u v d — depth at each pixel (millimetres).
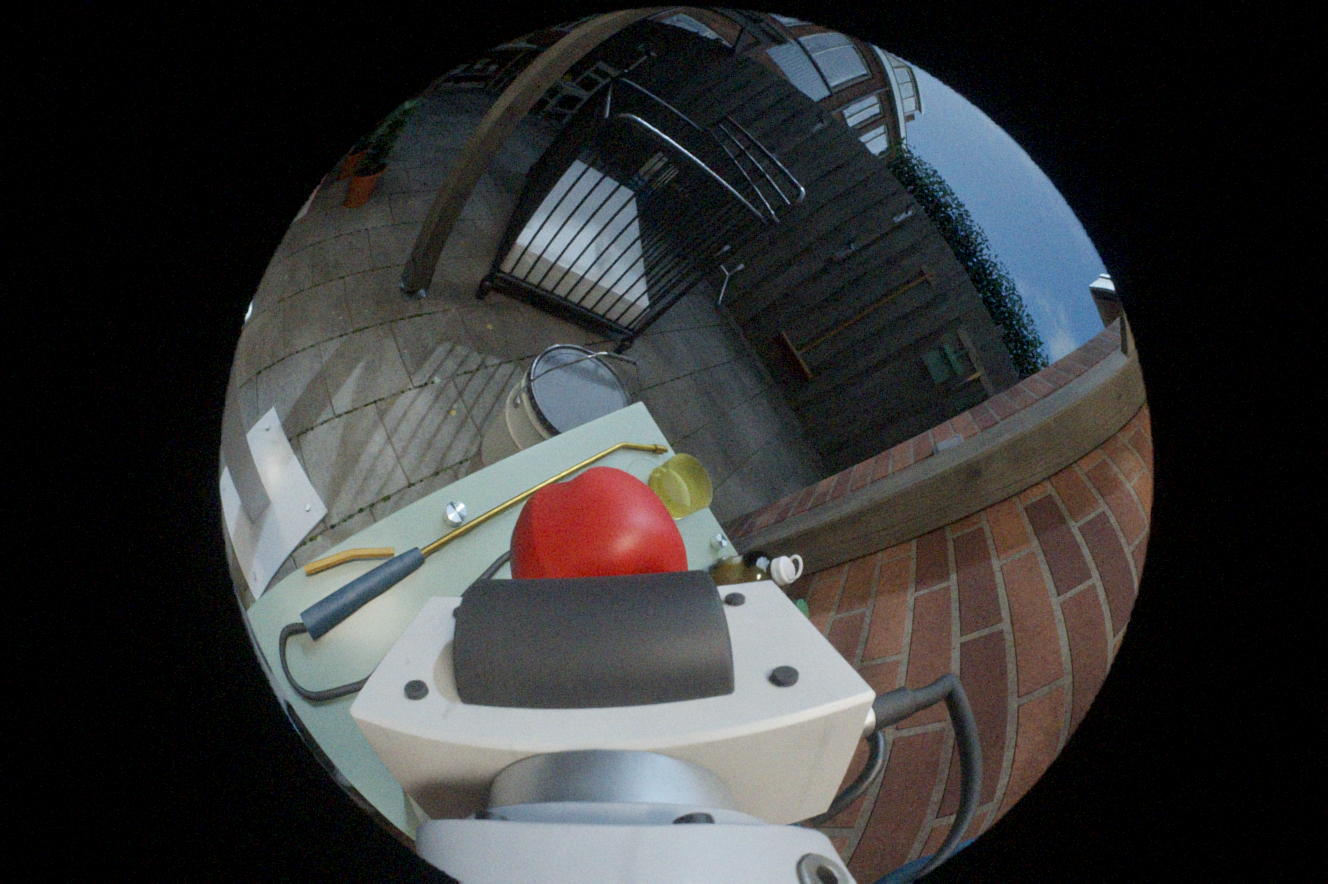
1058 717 132
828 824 212
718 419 2256
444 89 1513
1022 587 304
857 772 253
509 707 64
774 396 3013
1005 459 437
